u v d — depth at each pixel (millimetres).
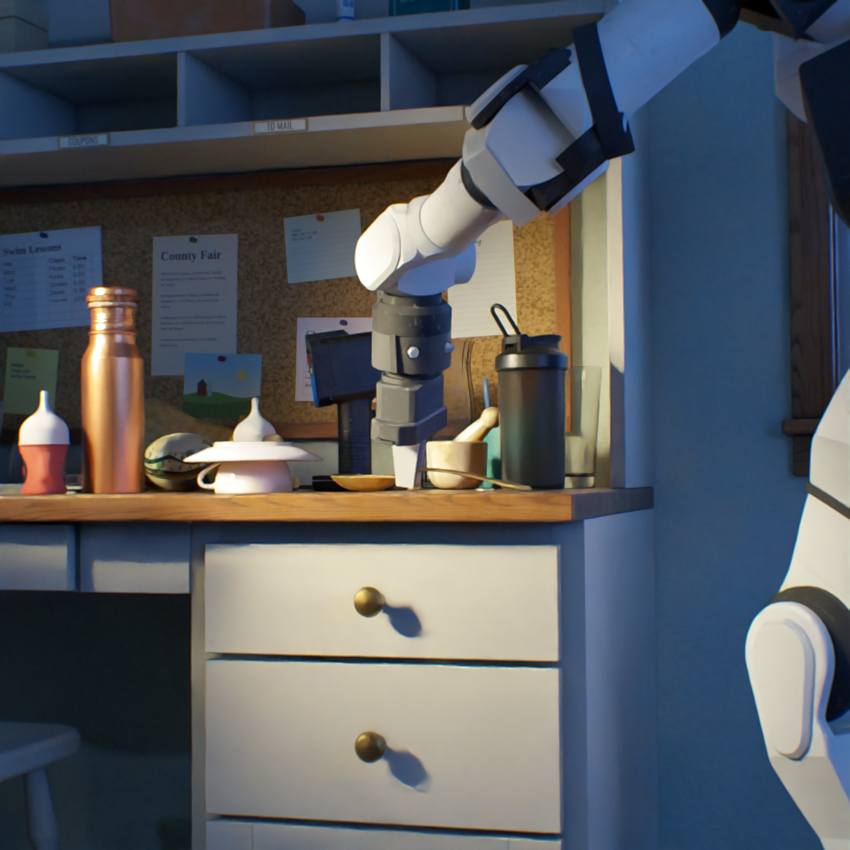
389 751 1741
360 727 1751
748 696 2181
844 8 1515
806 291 2160
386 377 1763
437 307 1732
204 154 2270
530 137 1499
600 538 1801
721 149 2215
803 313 2160
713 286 2212
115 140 2206
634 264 2087
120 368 1935
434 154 2284
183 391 2423
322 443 2369
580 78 1462
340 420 2137
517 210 1531
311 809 1765
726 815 2184
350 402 2132
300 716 1772
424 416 1765
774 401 2183
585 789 1699
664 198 2235
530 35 2121
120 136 2204
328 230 2363
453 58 2235
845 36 1534
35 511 1829
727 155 2212
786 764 1638
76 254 2481
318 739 1765
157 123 2454
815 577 1657
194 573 1836
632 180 2084
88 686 2466
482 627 1716
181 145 2207
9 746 1924
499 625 1710
